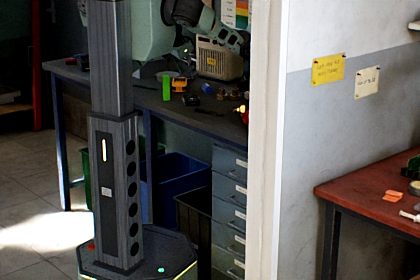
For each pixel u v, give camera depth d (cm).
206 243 312.6
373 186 233.4
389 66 243.6
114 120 255.3
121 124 255.3
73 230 367.6
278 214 224.3
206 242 312.4
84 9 271.7
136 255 280.7
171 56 374.8
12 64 512.6
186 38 304.9
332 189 230.9
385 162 253.4
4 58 492.1
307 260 242.4
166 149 414.1
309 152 226.3
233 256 288.5
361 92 236.5
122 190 264.4
